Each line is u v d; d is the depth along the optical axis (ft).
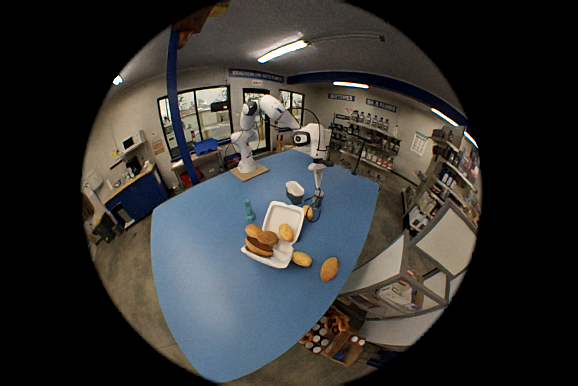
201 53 2.462
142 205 4.241
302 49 3.554
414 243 0.876
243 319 0.858
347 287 2.090
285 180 3.263
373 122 4.950
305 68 6.519
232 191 2.843
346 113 11.997
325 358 0.964
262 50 3.724
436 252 0.551
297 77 8.326
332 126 13.304
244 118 2.351
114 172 2.473
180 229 1.814
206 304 0.914
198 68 3.884
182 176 6.508
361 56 2.668
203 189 2.897
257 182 3.169
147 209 4.615
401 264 0.883
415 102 4.156
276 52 3.783
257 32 1.948
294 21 1.247
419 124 5.558
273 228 1.983
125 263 1.831
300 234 1.935
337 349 0.848
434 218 0.610
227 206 2.422
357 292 1.486
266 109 1.825
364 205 2.479
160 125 4.404
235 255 1.586
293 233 1.891
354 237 1.821
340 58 3.713
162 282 0.913
